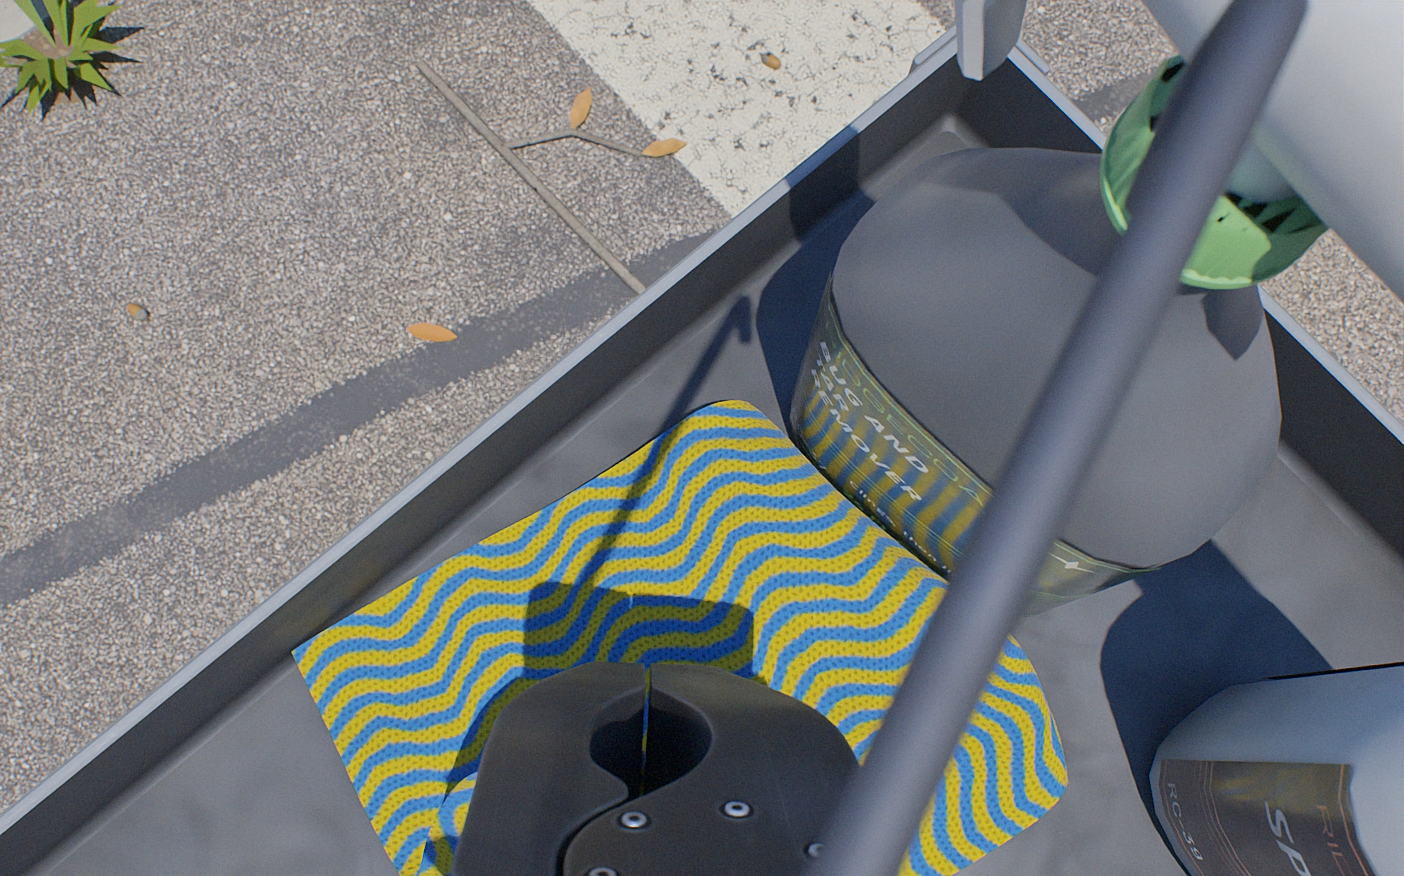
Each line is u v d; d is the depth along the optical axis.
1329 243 1.289
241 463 1.224
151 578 1.197
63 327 1.253
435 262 1.274
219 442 1.228
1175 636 0.389
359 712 0.379
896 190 0.282
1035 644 0.388
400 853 0.363
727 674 0.270
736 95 1.320
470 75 1.322
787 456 0.371
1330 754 0.274
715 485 0.371
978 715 0.371
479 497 0.394
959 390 0.255
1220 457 0.248
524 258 1.276
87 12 1.261
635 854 0.184
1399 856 0.249
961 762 0.374
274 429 1.232
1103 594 0.392
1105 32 1.342
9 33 1.323
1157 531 0.258
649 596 0.369
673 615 0.365
